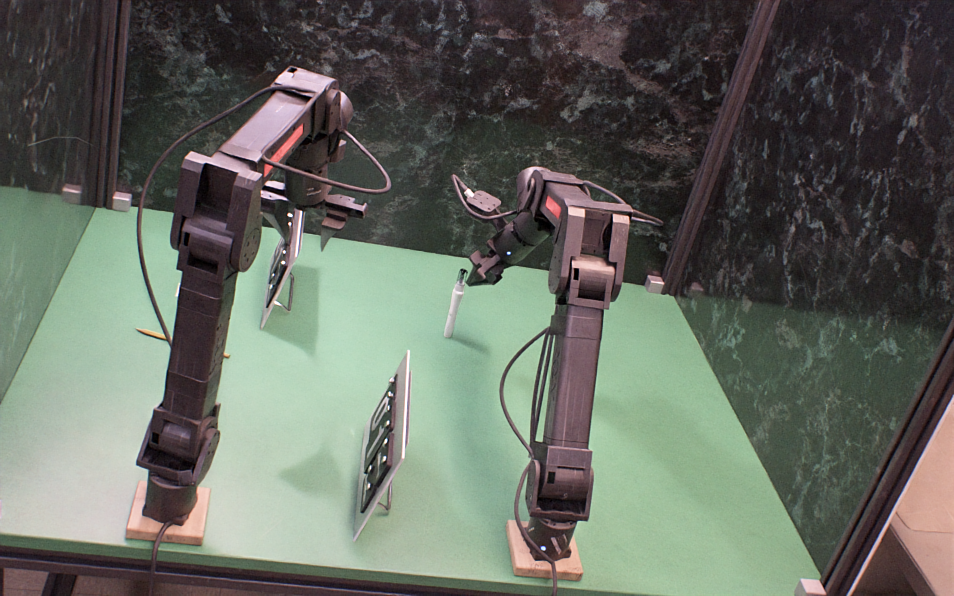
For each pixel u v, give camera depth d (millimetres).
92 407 1470
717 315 1997
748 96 2007
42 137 1444
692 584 1441
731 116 2042
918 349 1379
